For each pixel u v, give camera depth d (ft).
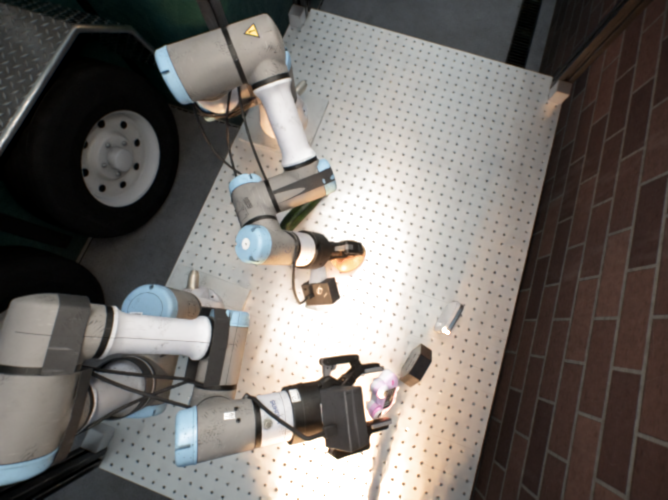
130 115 4.100
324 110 2.816
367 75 2.936
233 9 3.597
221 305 2.385
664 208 2.268
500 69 2.943
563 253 3.237
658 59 2.825
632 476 1.881
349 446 1.185
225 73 1.486
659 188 2.365
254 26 1.444
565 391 2.603
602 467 2.080
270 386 2.351
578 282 2.880
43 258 3.555
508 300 2.480
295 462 2.241
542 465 2.582
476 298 2.510
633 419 1.986
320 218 2.635
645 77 2.913
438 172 2.720
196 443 1.198
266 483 2.213
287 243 1.743
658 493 1.722
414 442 2.265
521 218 2.626
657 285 2.126
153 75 4.823
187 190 5.218
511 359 3.518
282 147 1.717
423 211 2.644
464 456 2.244
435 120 2.842
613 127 3.124
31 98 2.742
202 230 2.617
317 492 2.200
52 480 1.833
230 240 2.597
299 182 1.753
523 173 2.714
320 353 2.401
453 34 5.869
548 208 3.812
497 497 2.987
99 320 1.181
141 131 4.439
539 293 3.414
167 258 4.970
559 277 3.171
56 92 3.136
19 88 2.736
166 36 3.897
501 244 2.604
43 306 1.054
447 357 2.390
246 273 2.537
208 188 5.224
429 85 2.909
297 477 2.220
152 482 2.225
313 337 2.427
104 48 4.247
